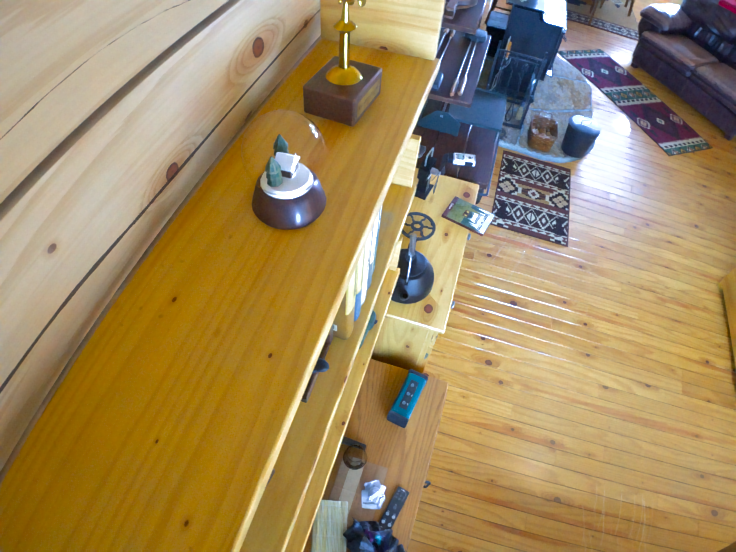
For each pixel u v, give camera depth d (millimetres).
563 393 2376
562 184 3318
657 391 2406
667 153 3692
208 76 494
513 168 3378
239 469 357
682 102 4275
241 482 351
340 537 1437
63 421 365
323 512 1476
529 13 3216
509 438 2223
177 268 464
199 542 323
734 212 3342
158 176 458
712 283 2888
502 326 2592
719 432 2277
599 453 2195
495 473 2122
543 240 2989
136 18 353
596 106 4020
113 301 476
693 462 2176
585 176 3408
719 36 4004
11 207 311
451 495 2054
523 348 2518
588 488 2093
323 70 614
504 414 2294
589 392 2386
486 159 2125
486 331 2567
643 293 2794
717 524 1989
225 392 393
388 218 928
